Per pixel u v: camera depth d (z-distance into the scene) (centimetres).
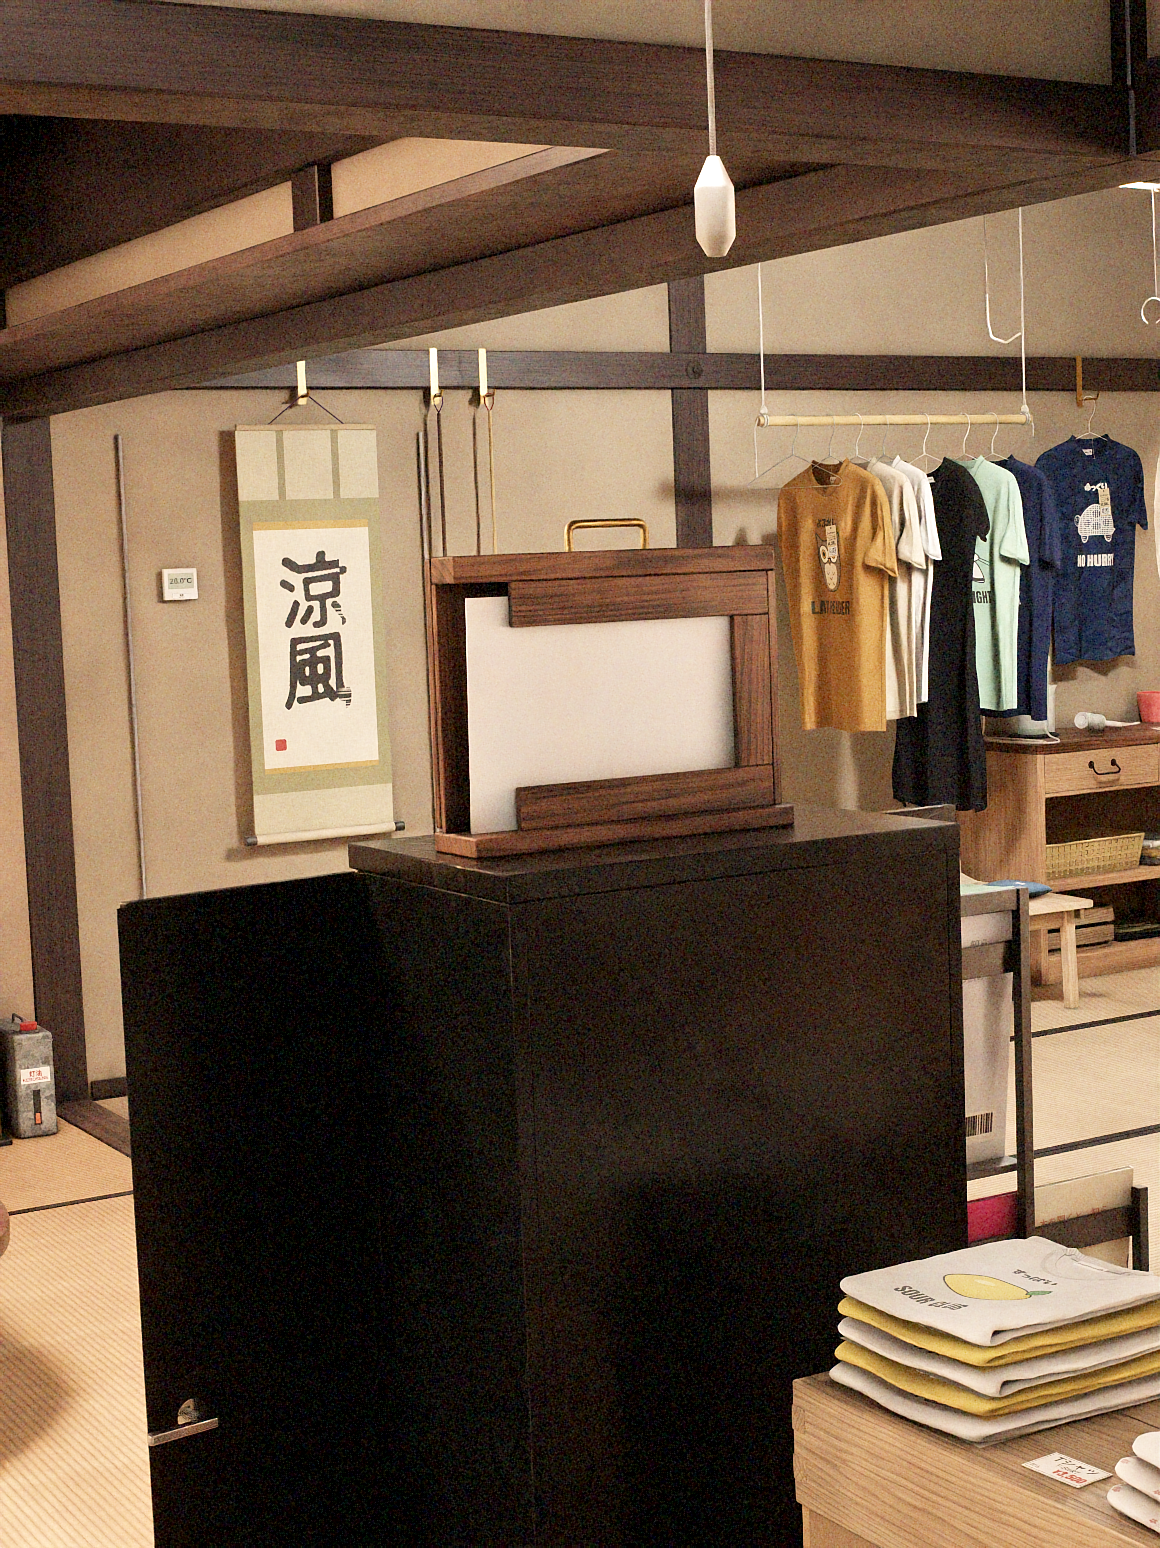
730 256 318.6
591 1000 248.7
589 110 214.1
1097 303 765.1
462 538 653.5
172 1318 261.4
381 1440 280.1
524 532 663.2
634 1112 252.2
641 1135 252.9
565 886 246.1
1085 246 761.1
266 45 198.0
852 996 266.1
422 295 387.3
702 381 687.0
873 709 645.7
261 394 621.0
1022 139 239.7
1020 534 658.2
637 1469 255.2
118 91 192.2
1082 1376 229.0
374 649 637.0
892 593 653.3
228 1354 266.2
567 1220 248.8
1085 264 761.6
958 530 657.0
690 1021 255.2
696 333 687.5
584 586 263.4
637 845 262.8
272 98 198.8
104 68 191.1
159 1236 259.9
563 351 663.4
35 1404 386.2
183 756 616.0
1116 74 248.6
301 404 626.9
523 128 216.4
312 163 417.2
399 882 264.4
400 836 649.3
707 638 273.5
